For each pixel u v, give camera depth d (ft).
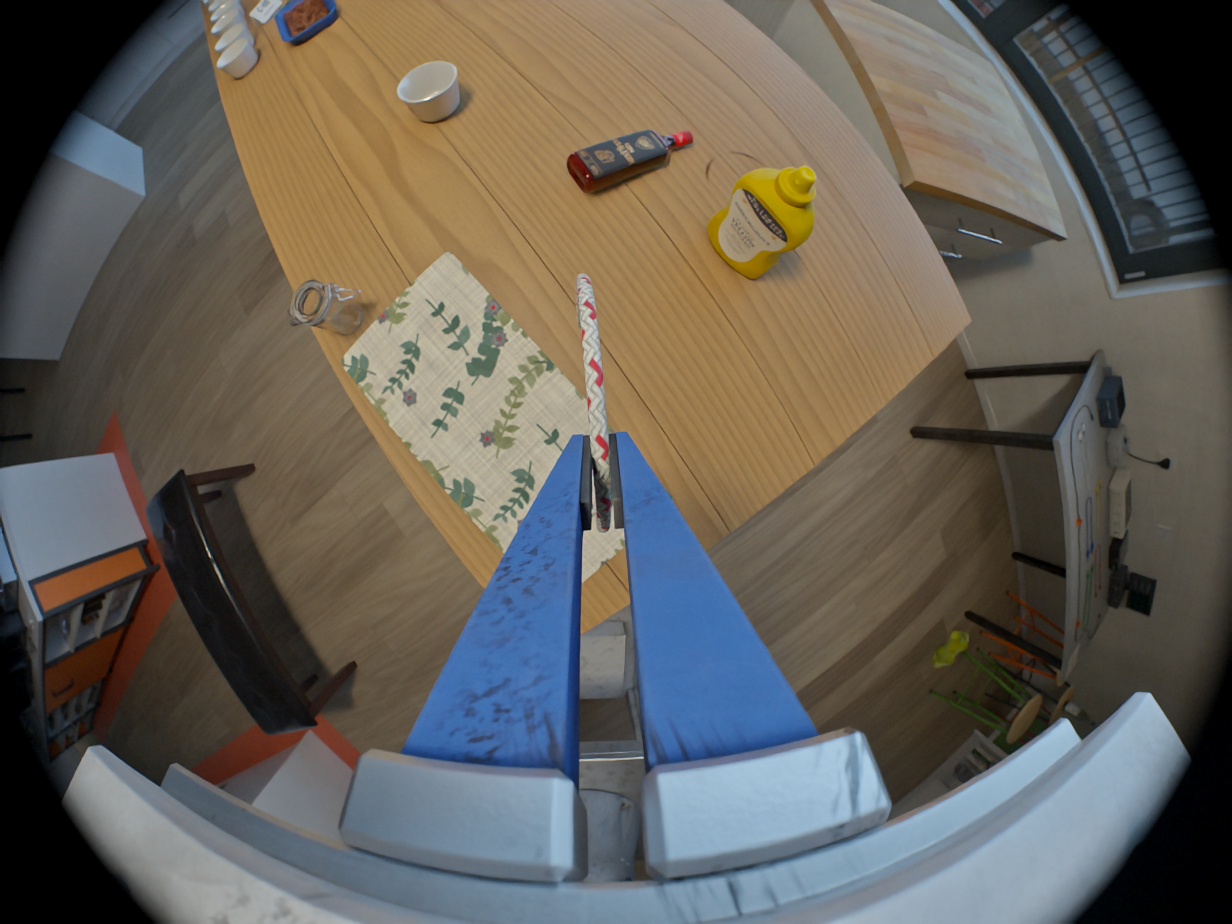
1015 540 5.526
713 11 1.307
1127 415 2.348
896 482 5.094
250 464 4.202
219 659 3.050
